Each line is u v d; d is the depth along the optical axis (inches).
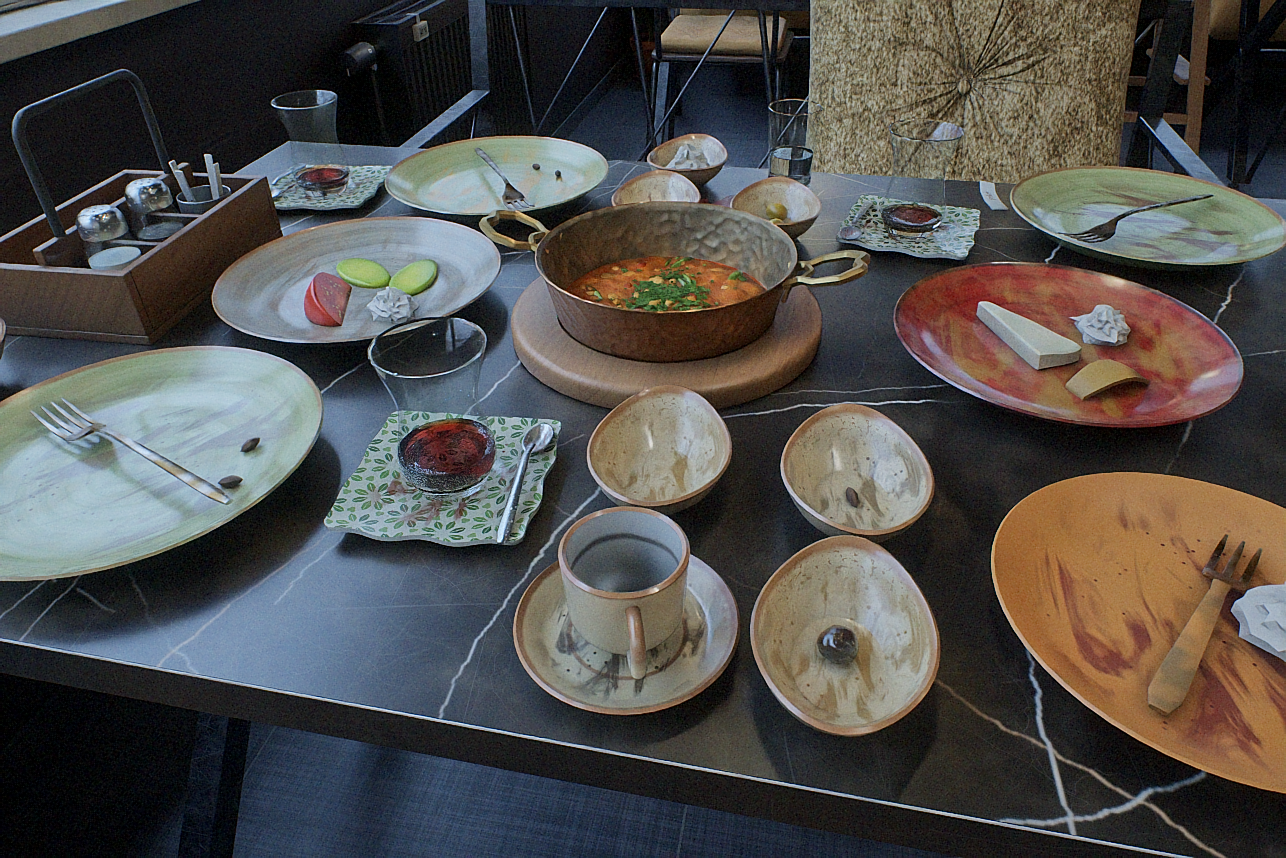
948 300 27.09
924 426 22.68
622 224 28.51
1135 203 33.86
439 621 17.56
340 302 27.76
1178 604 17.26
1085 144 52.93
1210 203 32.89
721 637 16.52
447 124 58.74
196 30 54.13
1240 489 20.47
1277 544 18.18
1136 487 19.35
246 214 30.82
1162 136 54.44
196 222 28.37
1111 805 14.17
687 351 23.70
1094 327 25.32
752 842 43.78
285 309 27.86
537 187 36.22
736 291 26.71
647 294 26.63
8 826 45.06
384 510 19.87
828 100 55.46
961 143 53.87
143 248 27.71
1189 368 23.90
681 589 15.47
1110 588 17.64
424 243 31.25
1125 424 20.80
